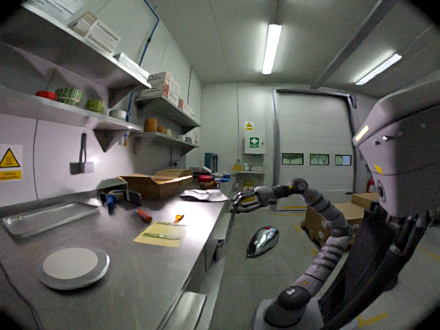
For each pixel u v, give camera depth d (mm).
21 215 273
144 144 1142
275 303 342
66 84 472
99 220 441
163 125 1605
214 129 3000
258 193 509
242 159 2945
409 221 138
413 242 103
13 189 288
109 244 301
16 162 306
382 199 178
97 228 377
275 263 1136
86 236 313
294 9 744
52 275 112
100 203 643
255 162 2910
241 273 1024
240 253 1365
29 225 252
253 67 2231
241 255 1325
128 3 484
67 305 74
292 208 2663
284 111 2725
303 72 2170
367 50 1035
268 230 1520
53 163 498
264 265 1122
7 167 265
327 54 1470
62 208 473
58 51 279
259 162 2898
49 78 363
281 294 338
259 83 2805
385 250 198
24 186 342
